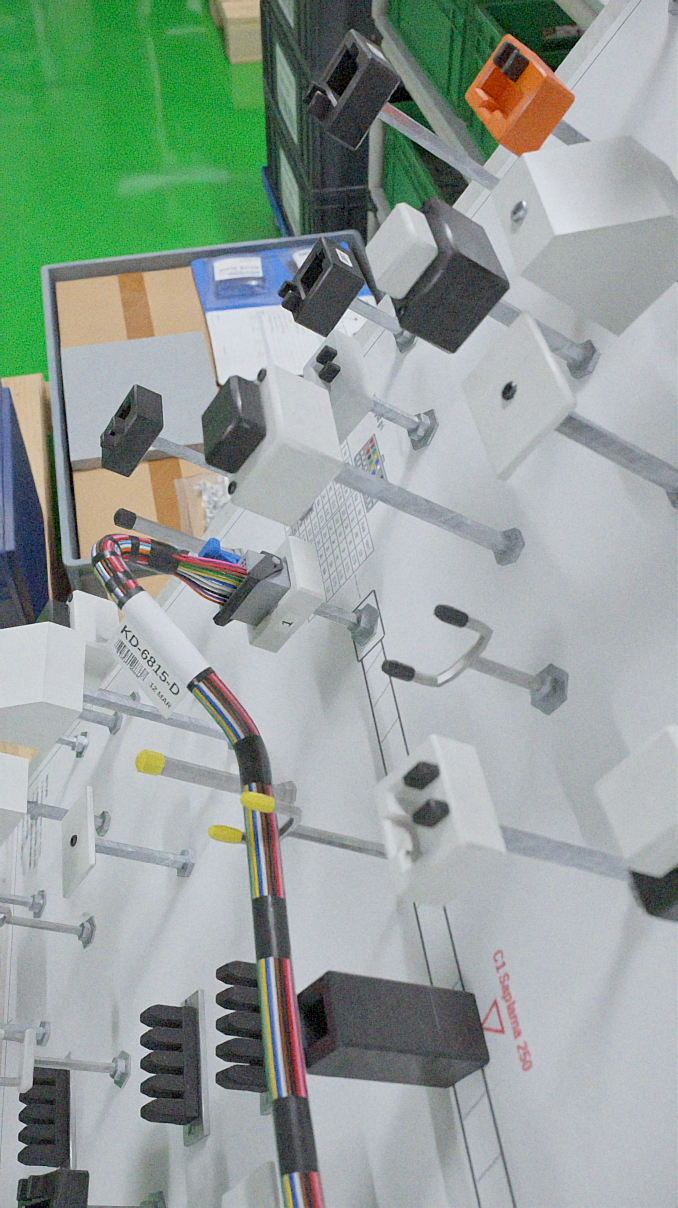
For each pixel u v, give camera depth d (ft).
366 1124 1.496
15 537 4.790
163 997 2.076
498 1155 1.289
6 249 9.151
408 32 5.550
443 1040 1.318
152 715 2.029
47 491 6.370
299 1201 1.151
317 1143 1.570
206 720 2.280
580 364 1.587
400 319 1.416
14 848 3.033
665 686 1.293
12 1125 2.478
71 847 2.037
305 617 1.746
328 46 6.461
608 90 1.760
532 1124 1.261
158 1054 1.853
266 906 1.354
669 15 1.685
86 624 2.150
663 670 1.303
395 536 1.886
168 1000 2.056
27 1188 1.751
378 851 1.523
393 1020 1.292
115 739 2.662
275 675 2.092
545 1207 1.212
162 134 10.613
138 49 12.047
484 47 4.562
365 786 1.737
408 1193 1.392
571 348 1.566
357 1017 1.263
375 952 1.591
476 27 4.569
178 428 5.530
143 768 1.763
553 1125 1.237
